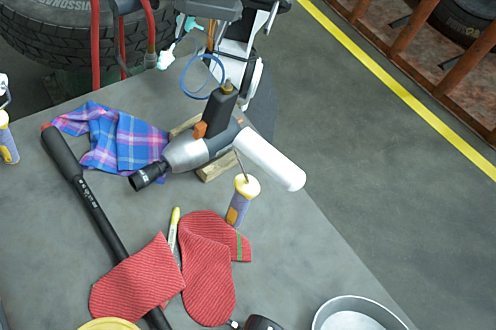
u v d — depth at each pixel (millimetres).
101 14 1416
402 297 1757
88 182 979
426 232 1893
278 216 943
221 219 917
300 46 2433
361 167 2045
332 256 902
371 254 1838
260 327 771
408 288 1775
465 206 1957
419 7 2147
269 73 2109
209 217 922
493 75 2322
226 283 859
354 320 837
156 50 1553
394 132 2146
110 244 879
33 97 2232
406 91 2274
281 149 2088
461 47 2420
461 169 2049
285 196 968
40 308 843
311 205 958
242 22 1451
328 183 2000
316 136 2129
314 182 2001
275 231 926
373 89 2280
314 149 2091
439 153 2090
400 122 2177
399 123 2174
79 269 880
